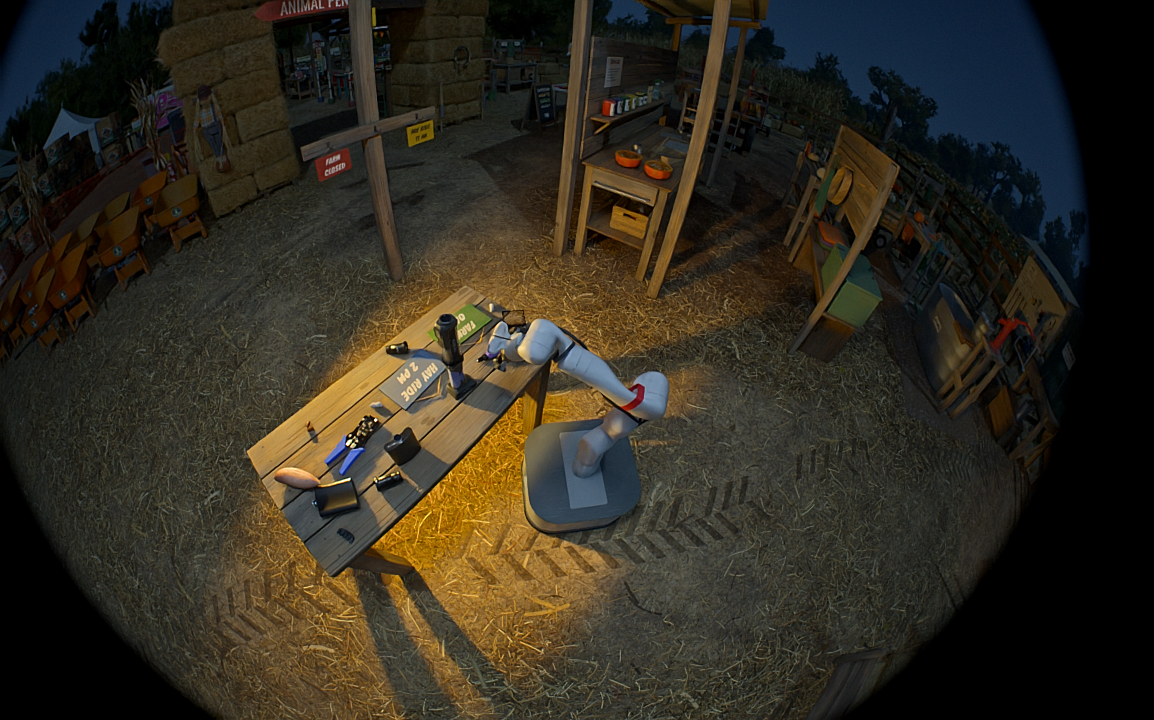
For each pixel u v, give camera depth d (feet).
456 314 4.268
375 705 1.182
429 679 1.826
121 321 5.512
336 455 2.577
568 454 4.183
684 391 6.099
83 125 17.714
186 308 6.646
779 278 9.156
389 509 2.287
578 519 3.439
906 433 4.064
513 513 4.236
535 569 3.498
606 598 3.073
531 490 3.769
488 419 3.155
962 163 84.334
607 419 2.989
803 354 6.653
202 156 8.605
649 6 10.133
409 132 6.762
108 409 3.281
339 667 1.617
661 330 7.455
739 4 7.906
